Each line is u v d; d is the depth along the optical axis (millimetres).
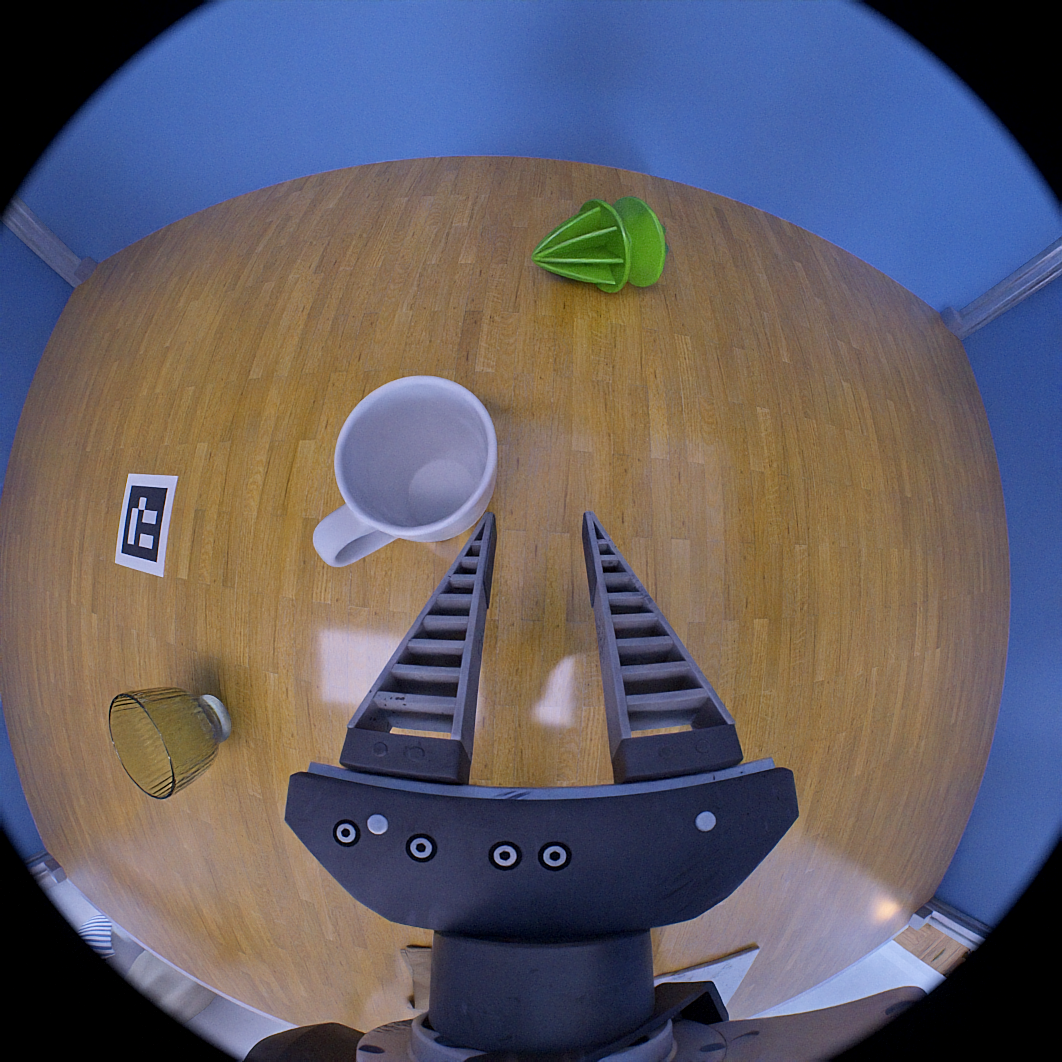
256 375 290
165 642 243
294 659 255
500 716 262
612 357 314
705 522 296
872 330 364
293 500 275
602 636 142
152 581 250
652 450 302
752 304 342
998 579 327
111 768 201
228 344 293
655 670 120
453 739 101
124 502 258
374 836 72
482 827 77
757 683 277
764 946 219
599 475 295
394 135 310
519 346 309
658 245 258
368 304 308
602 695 269
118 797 194
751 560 294
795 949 215
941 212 221
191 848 201
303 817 74
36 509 236
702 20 127
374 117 275
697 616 283
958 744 277
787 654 283
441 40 179
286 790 234
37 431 251
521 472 291
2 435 209
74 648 221
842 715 277
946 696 287
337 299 307
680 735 99
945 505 330
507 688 265
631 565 286
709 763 90
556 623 275
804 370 333
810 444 318
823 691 280
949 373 381
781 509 304
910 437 339
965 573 318
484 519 194
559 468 294
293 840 224
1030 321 217
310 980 176
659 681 123
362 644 262
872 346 357
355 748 95
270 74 160
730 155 308
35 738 171
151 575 251
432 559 277
